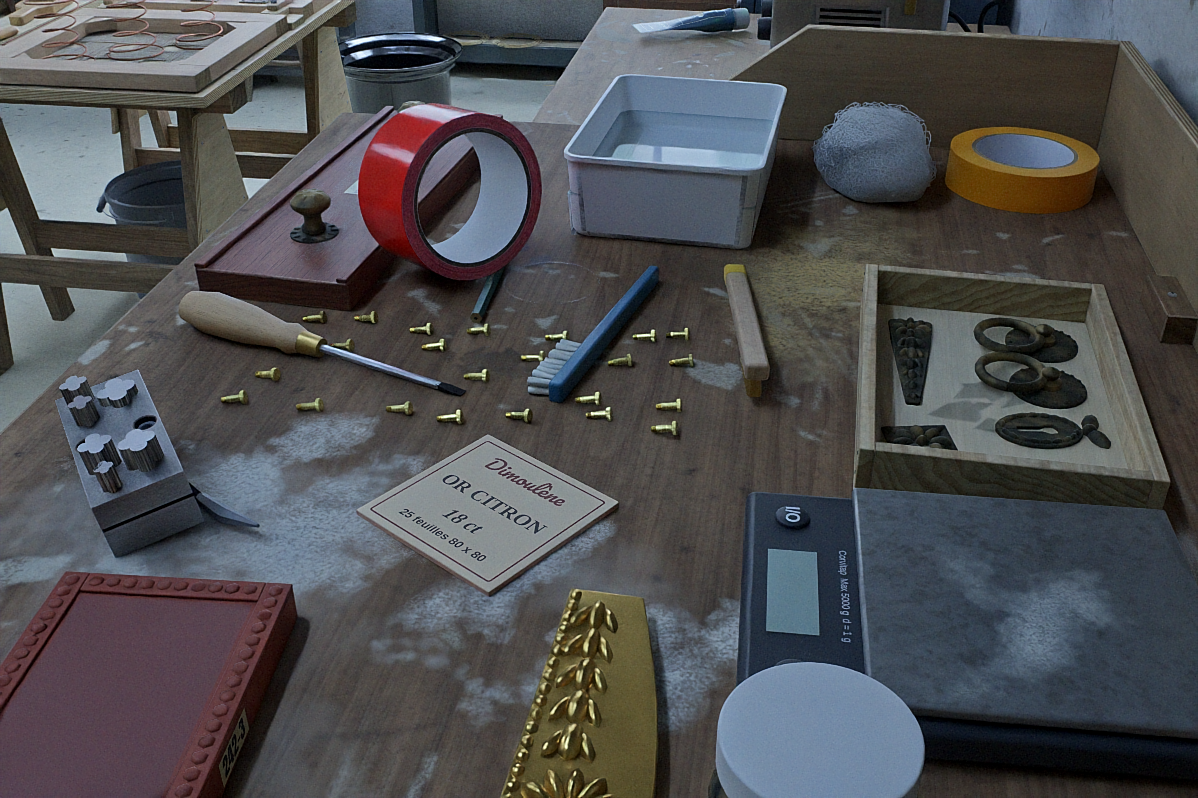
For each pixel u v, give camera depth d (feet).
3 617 1.778
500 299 2.661
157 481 1.864
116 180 9.018
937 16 4.270
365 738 1.584
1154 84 2.939
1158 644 1.594
